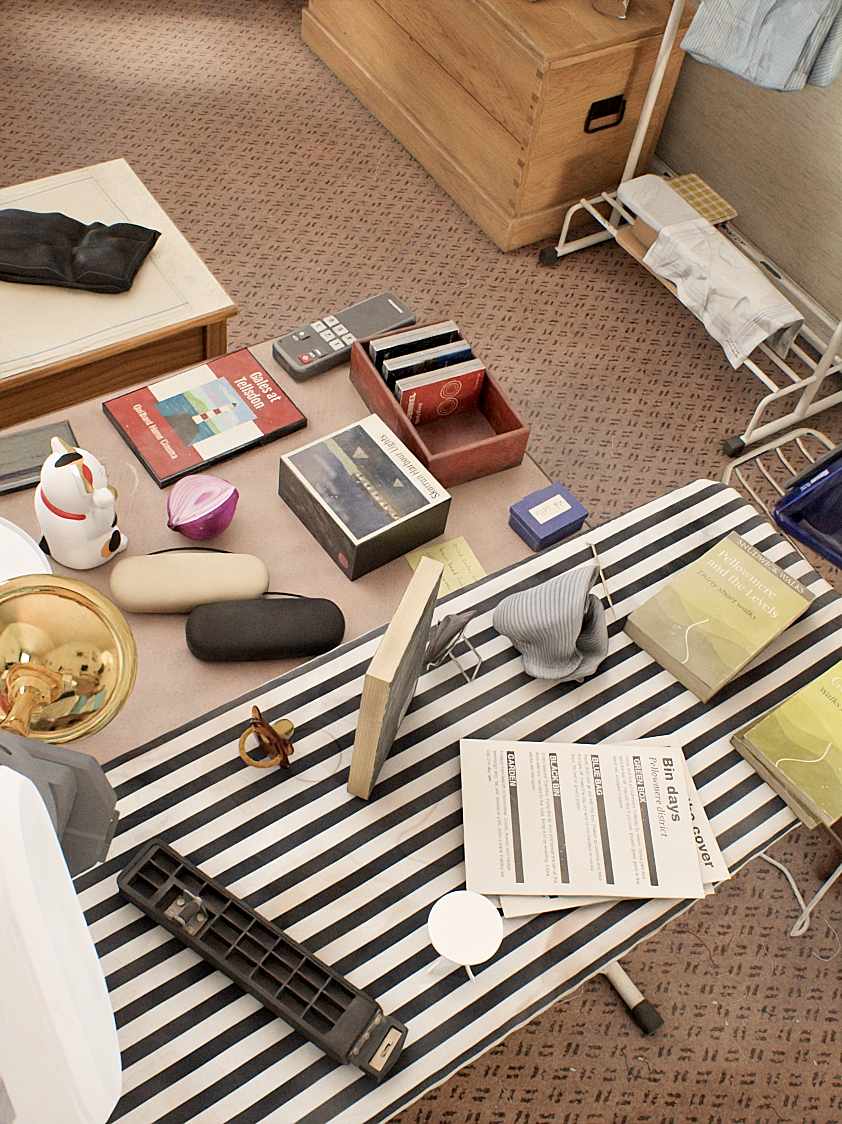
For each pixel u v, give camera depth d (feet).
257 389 4.782
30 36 10.092
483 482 4.709
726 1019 6.011
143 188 5.476
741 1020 6.017
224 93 9.973
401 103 9.703
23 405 4.934
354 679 3.899
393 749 3.771
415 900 3.495
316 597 4.295
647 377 8.637
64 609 2.714
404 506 4.317
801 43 7.086
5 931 1.058
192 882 3.413
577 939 3.489
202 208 9.093
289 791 3.644
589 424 8.291
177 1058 3.164
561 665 3.948
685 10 8.497
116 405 4.640
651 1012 5.878
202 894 3.391
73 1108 1.113
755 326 7.931
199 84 10.001
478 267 9.102
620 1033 5.904
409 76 9.464
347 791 3.659
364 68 9.948
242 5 10.773
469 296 8.899
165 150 9.440
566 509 4.552
